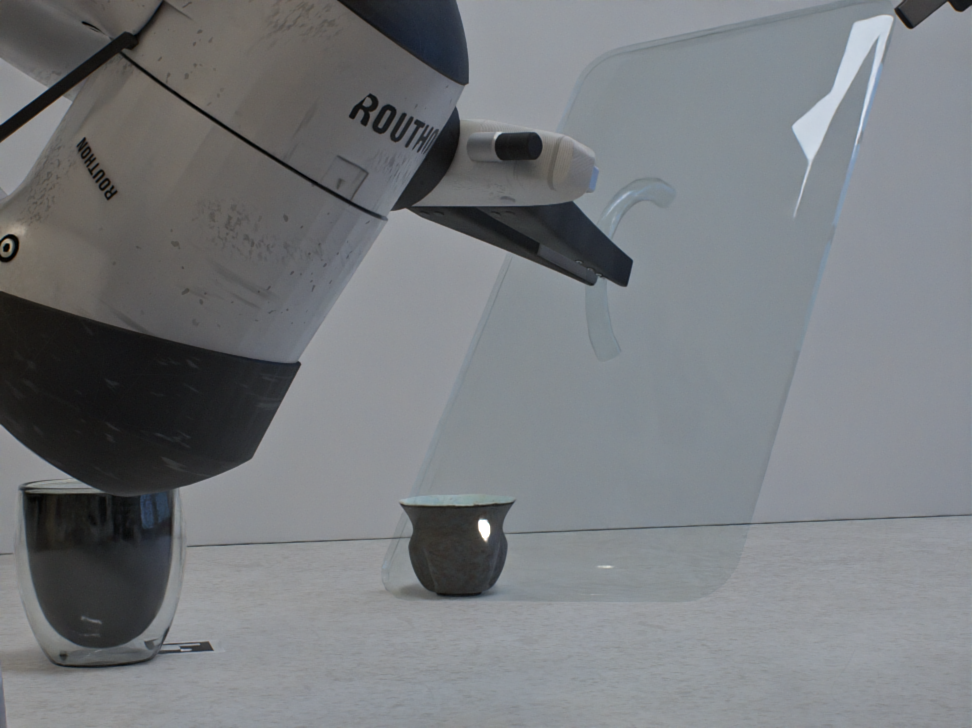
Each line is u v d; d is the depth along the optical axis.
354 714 0.793
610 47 1.548
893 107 1.600
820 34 1.586
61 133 0.528
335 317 1.502
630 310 1.553
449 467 1.522
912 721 0.757
